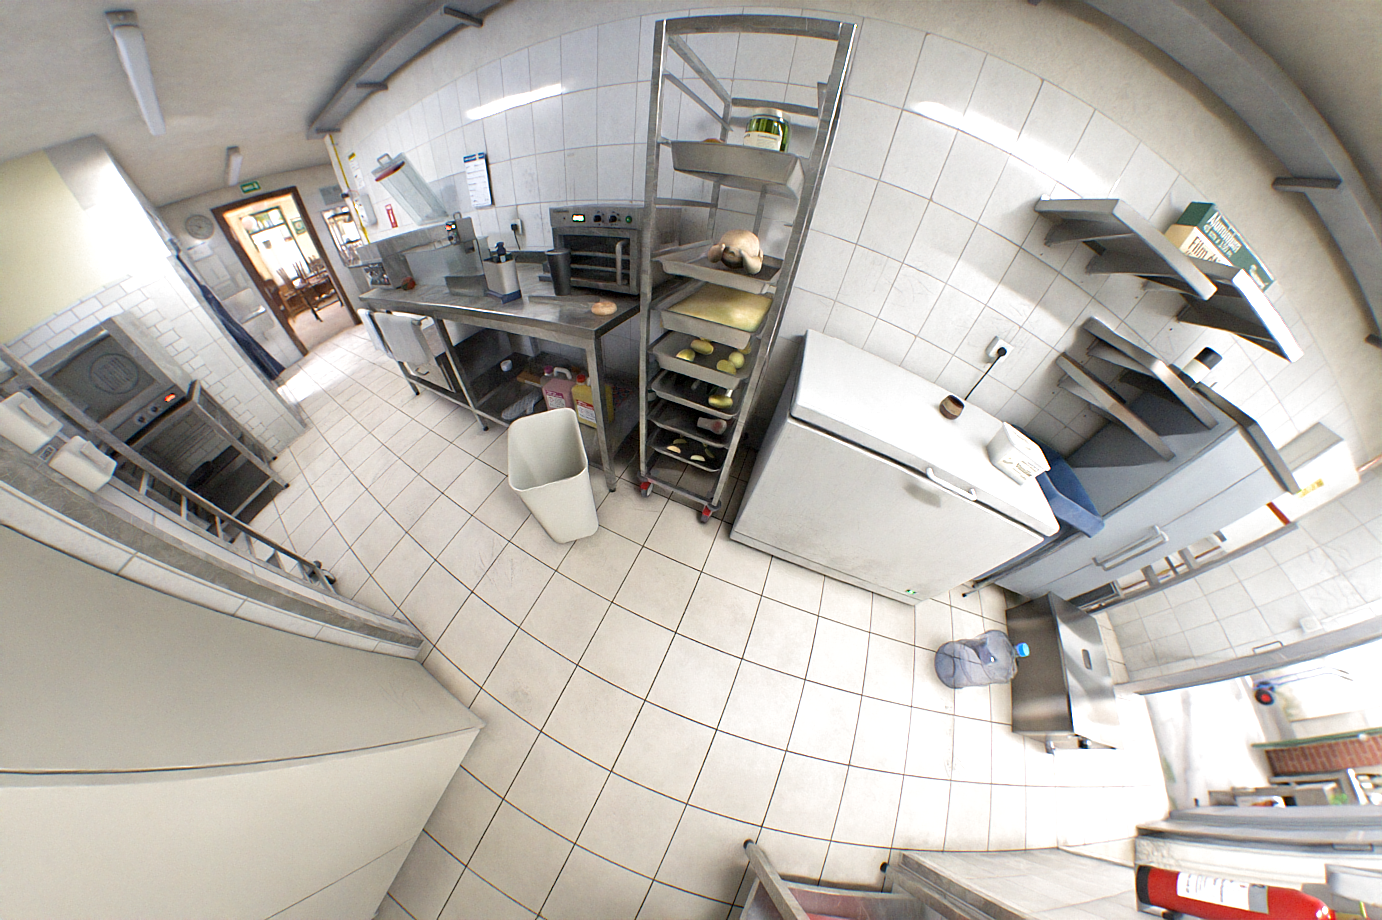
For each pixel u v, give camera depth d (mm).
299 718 222
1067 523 646
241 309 1314
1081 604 892
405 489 1312
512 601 1067
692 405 987
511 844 490
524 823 547
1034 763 600
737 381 852
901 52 325
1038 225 459
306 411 1608
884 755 760
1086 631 743
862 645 1077
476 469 1474
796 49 422
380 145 913
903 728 824
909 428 733
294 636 364
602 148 847
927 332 923
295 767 151
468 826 493
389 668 614
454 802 532
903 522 844
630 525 1382
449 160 978
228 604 232
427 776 441
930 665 998
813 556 1195
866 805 639
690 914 409
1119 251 308
